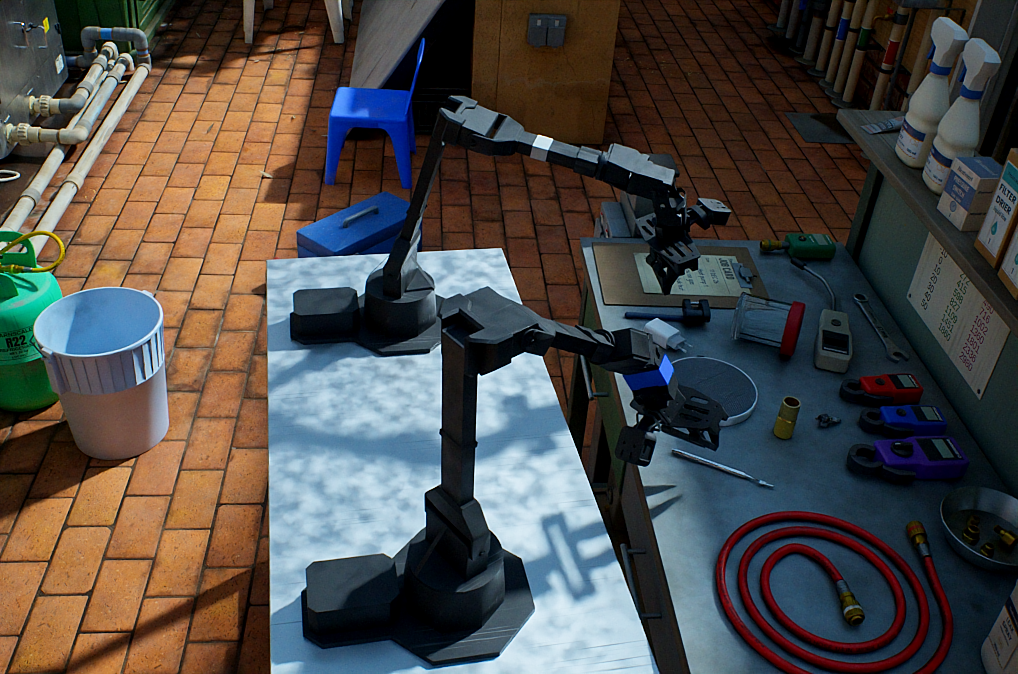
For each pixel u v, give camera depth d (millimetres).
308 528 1398
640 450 1330
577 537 1420
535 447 1569
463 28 5084
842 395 1655
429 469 1512
